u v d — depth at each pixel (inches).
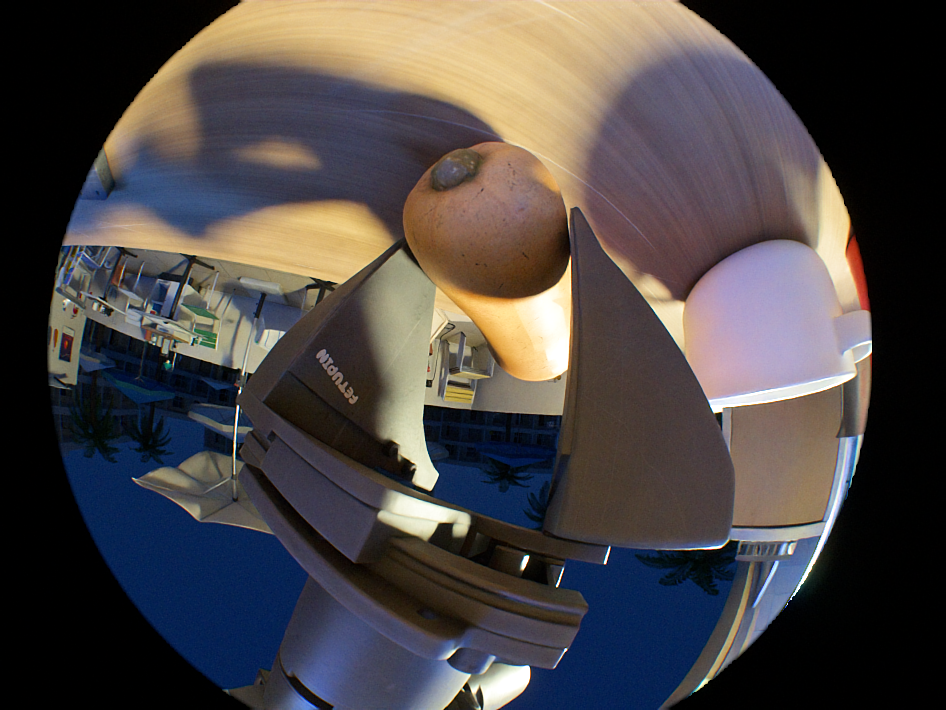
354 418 2.66
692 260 3.35
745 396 3.89
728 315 2.52
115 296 39.86
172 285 62.57
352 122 2.01
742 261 2.13
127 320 46.85
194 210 2.71
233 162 2.06
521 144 2.29
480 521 2.40
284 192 3.03
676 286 4.34
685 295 4.55
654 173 2.07
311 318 2.34
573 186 2.77
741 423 10.78
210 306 85.48
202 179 2.07
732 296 2.41
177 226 2.93
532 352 4.19
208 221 3.20
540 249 2.16
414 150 2.52
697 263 3.36
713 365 2.86
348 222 3.99
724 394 2.43
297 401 2.03
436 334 91.37
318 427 2.27
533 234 2.01
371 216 3.84
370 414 2.88
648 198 2.51
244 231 3.86
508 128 2.10
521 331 3.44
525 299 2.73
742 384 2.09
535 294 2.70
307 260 5.28
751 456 9.00
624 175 2.31
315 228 4.10
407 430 3.58
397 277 2.91
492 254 2.10
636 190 2.46
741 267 2.16
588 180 2.59
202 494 51.33
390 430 3.24
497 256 2.12
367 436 2.92
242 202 3.00
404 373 3.34
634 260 3.98
